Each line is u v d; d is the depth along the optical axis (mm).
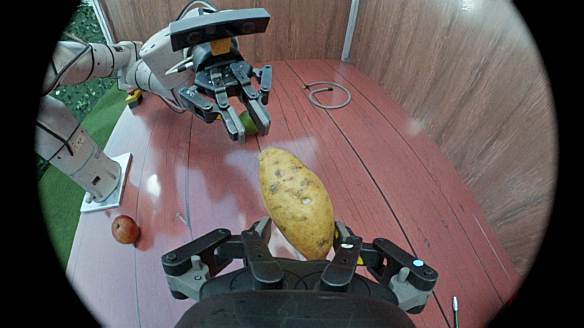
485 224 328
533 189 194
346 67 917
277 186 136
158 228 294
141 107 581
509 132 257
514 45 180
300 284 61
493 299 174
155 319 160
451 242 308
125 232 219
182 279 54
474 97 354
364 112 632
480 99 334
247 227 337
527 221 202
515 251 221
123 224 223
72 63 129
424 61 509
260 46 792
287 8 670
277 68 820
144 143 450
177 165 414
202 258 74
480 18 233
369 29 720
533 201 192
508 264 223
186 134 491
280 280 54
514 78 209
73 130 183
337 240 126
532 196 196
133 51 361
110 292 158
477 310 170
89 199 239
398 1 481
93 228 232
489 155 335
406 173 459
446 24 348
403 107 698
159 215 315
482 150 360
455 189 425
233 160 445
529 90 180
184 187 376
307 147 493
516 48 178
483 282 212
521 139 224
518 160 237
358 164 468
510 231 249
